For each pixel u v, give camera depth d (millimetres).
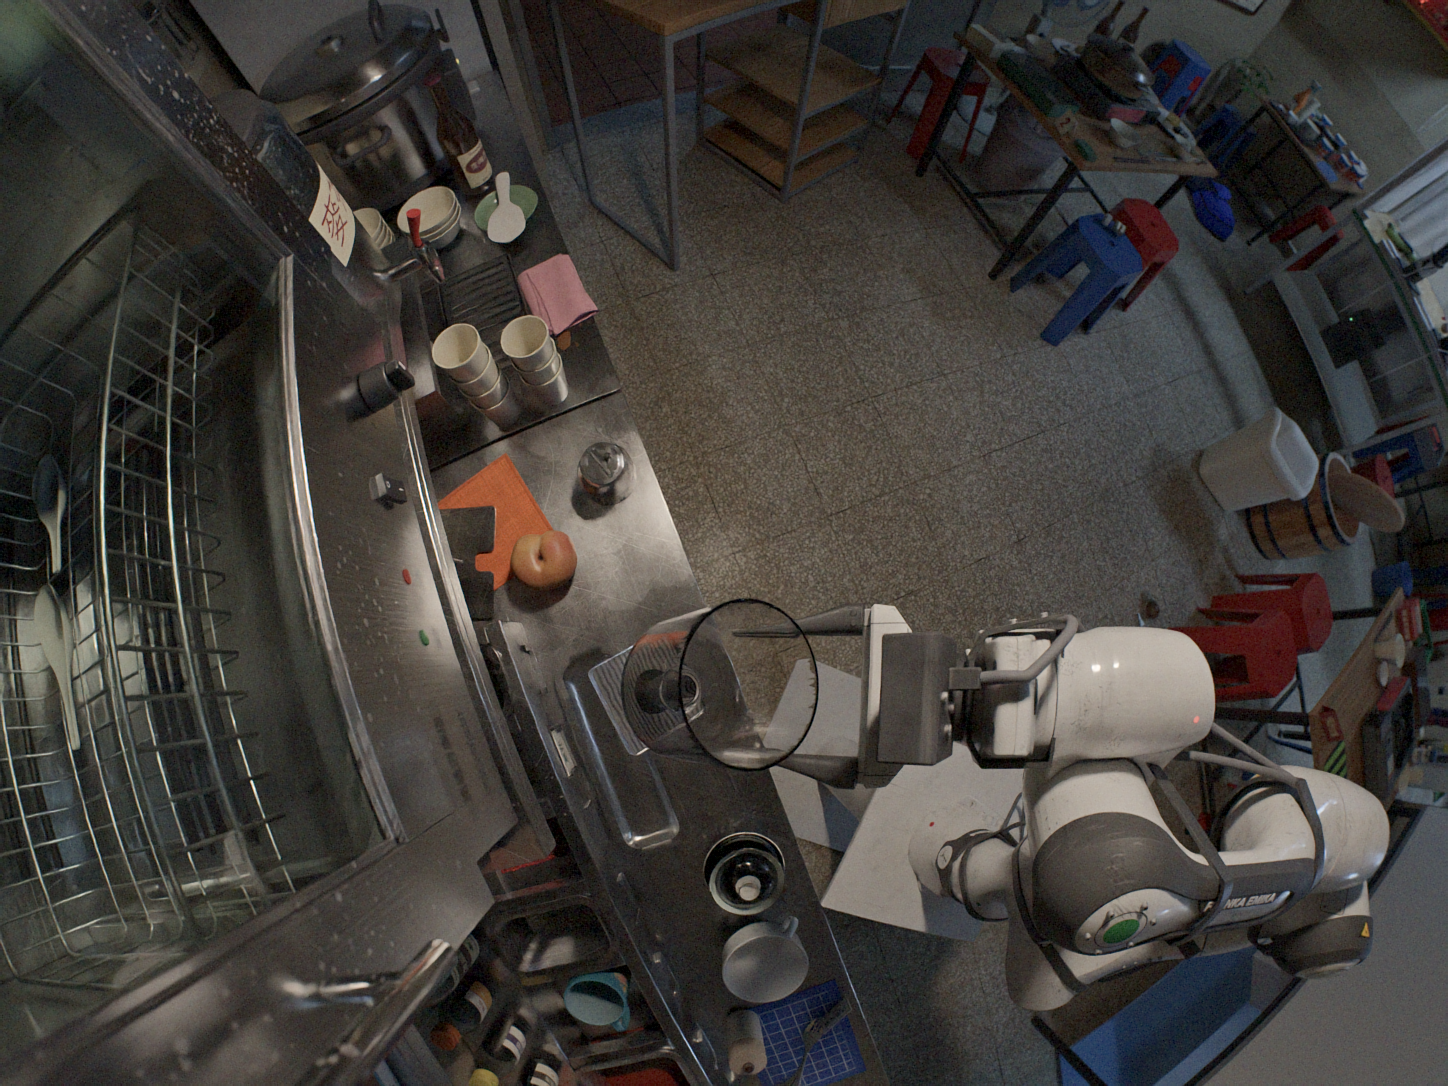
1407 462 1424
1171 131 1098
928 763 244
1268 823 223
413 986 111
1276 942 249
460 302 821
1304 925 225
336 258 485
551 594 781
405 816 214
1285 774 230
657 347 1737
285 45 627
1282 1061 553
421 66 638
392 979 116
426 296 852
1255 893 185
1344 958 176
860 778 344
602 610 778
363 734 213
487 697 379
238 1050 74
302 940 119
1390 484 1398
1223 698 1326
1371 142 1005
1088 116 1086
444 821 246
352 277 525
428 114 734
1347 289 1515
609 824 722
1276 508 1455
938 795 829
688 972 703
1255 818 241
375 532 299
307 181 398
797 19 1461
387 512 325
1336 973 180
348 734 208
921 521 1657
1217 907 186
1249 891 186
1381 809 189
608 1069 642
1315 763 827
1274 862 191
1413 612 797
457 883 228
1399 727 733
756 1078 669
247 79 646
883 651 272
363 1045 81
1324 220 1463
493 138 910
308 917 127
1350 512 1190
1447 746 659
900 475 1677
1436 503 1419
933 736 246
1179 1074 1097
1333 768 803
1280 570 1625
